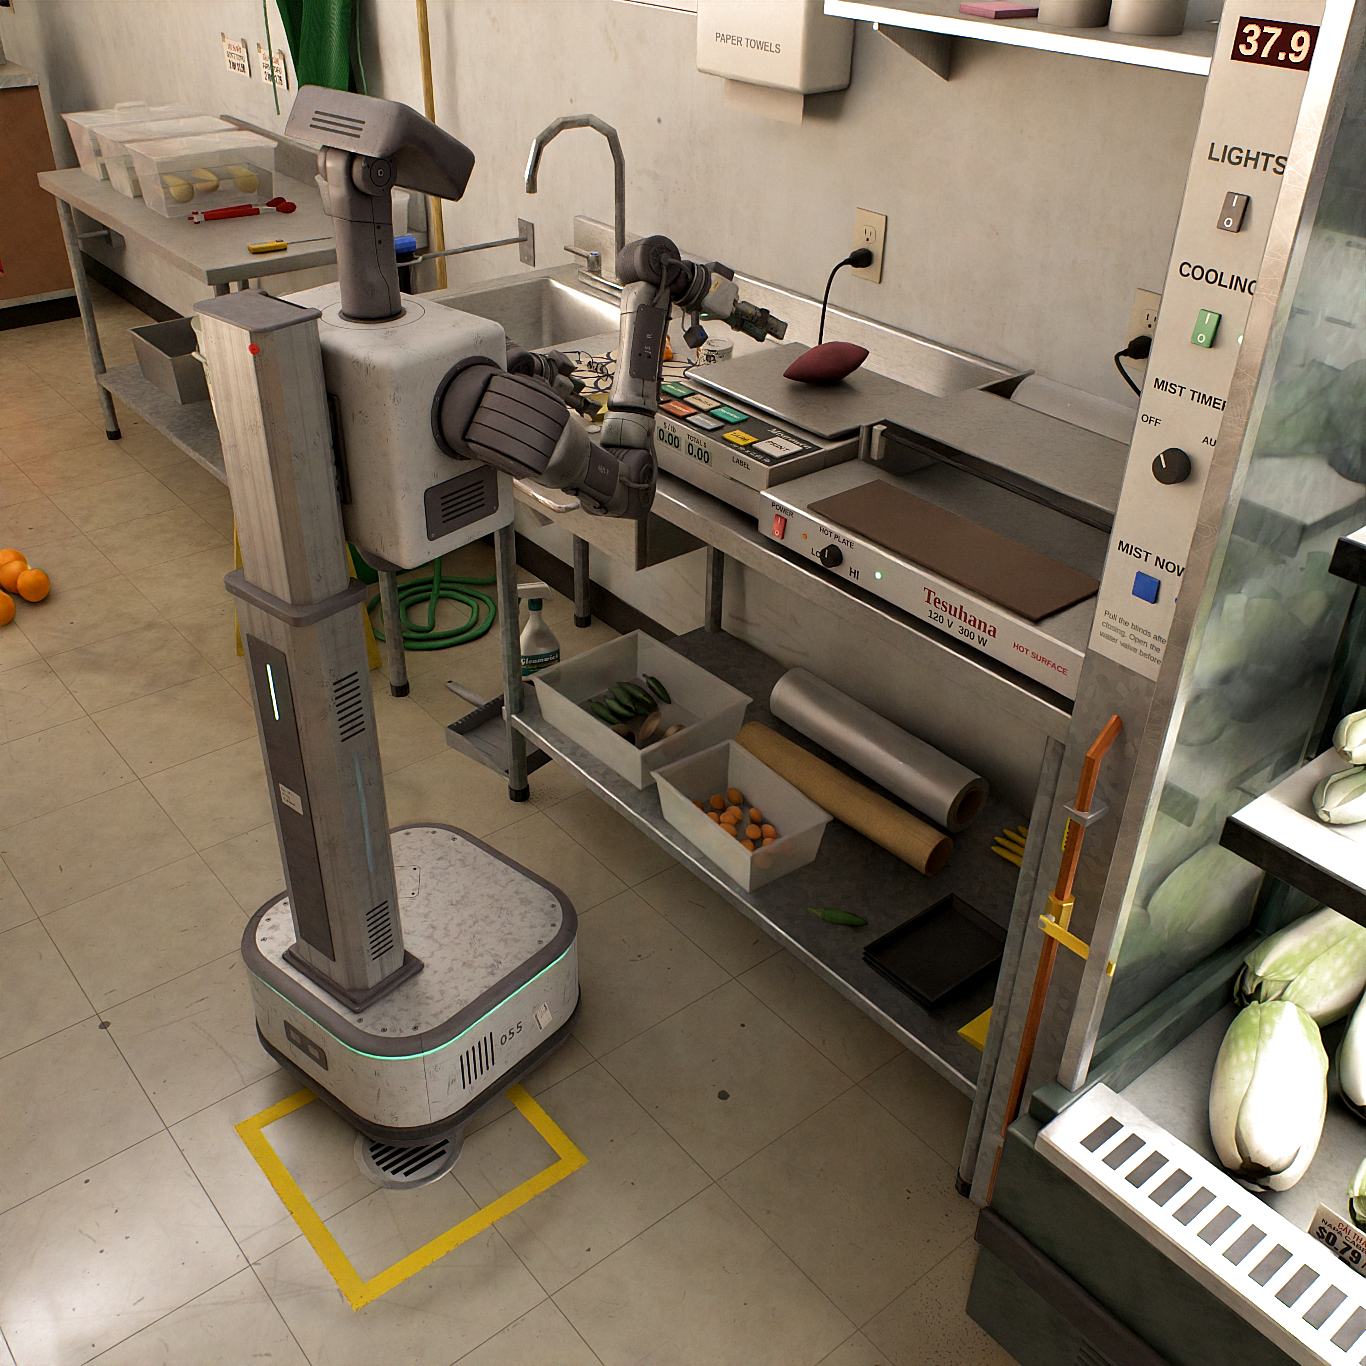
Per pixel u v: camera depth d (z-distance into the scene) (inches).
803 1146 83.74
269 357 58.92
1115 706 56.29
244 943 83.06
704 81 99.90
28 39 214.56
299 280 166.05
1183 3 67.47
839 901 89.69
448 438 63.38
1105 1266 60.22
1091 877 60.59
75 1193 79.92
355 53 137.54
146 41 178.16
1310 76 39.63
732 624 119.89
